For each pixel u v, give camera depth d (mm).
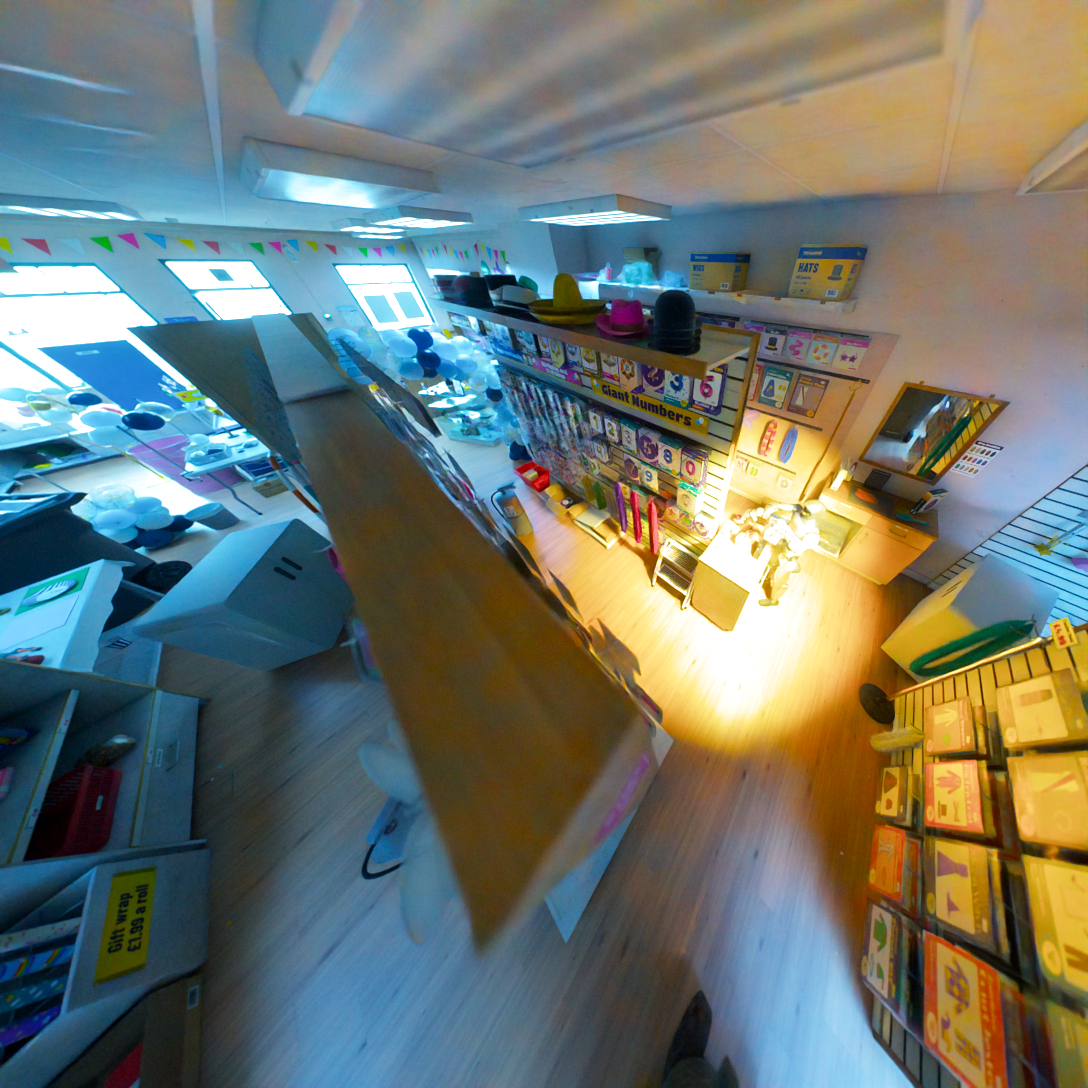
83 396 3362
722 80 465
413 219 2427
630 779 535
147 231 4028
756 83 471
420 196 1455
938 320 1794
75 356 3734
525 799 264
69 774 1348
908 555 2339
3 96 729
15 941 989
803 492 3086
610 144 737
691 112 569
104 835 1287
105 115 822
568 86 491
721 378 1303
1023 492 1961
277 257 4914
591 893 1317
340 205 1786
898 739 1607
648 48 398
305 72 462
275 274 4964
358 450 726
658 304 1012
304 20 388
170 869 1320
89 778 1353
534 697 325
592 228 3065
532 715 313
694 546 2375
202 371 2076
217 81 645
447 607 407
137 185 1732
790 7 329
